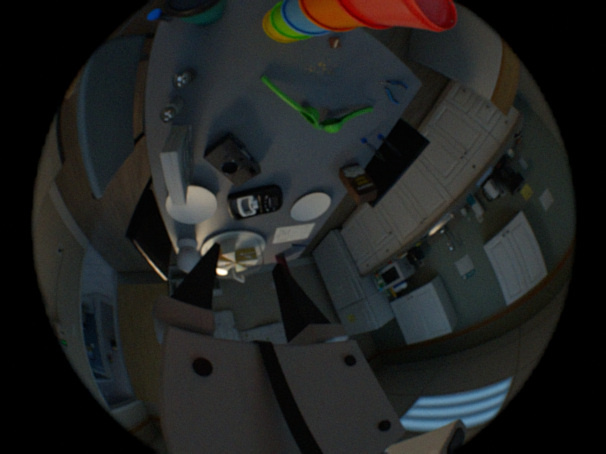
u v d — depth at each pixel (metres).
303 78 0.315
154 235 0.558
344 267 2.468
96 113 0.108
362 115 0.453
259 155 0.470
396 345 2.288
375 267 2.089
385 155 0.669
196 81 0.230
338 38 0.225
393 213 1.861
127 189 0.900
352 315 2.314
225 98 0.296
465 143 0.996
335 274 2.649
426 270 1.995
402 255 1.782
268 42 0.214
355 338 2.684
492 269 1.132
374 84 0.362
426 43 0.515
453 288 1.598
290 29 0.142
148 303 1.623
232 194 0.542
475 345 1.086
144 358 1.106
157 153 0.316
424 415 0.598
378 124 0.497
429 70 0.852
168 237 0.736
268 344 0.052
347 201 2.270
